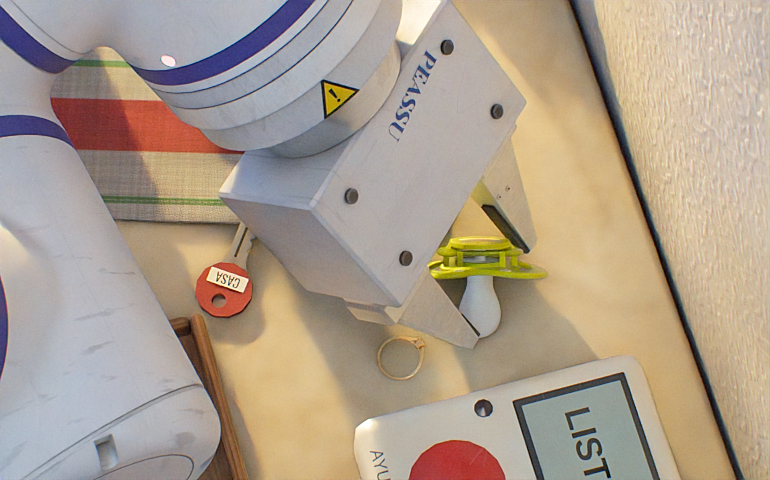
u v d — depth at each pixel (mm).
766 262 764
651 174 899
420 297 840
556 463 832
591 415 839
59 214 681
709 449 872
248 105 744
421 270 811
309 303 893
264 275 898
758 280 780
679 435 874
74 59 733
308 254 808
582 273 901
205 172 913
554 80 936
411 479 825
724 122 773
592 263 902
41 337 649
